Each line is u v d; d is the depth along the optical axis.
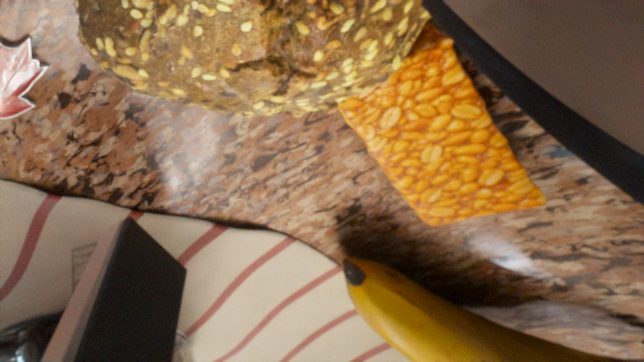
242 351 0.336
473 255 0.274
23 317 0.292
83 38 0.157
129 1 0.140
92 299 0.071
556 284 0.284
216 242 0.252
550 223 0.254
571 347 0.300
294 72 0.135
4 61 0.174
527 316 0.304
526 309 0.300
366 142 0.195
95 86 0.188
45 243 0.248
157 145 0.210
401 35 0.131
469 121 0.189
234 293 0.292
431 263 0.279
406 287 0.247
